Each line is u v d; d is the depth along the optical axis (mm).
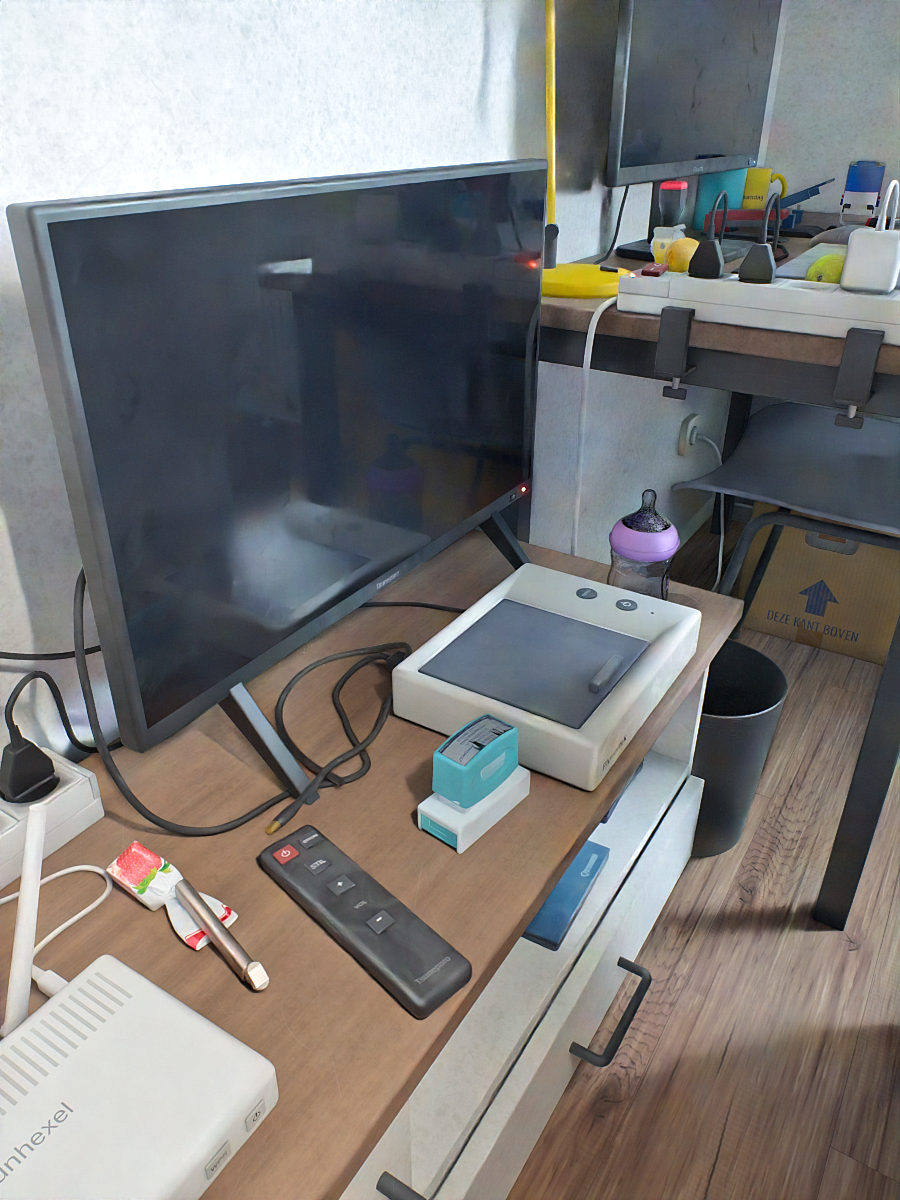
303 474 655
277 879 583
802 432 1475
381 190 645
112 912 568
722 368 948
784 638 1783
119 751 708
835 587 1685
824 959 1116
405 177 665
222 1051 448
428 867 604
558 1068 793
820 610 1719
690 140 1210
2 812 589
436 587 952
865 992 1075
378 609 910
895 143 1794
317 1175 430
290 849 593
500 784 635
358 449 704
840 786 1401
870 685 1646
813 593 1712
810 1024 1037
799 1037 1022
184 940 542
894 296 825
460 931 557
